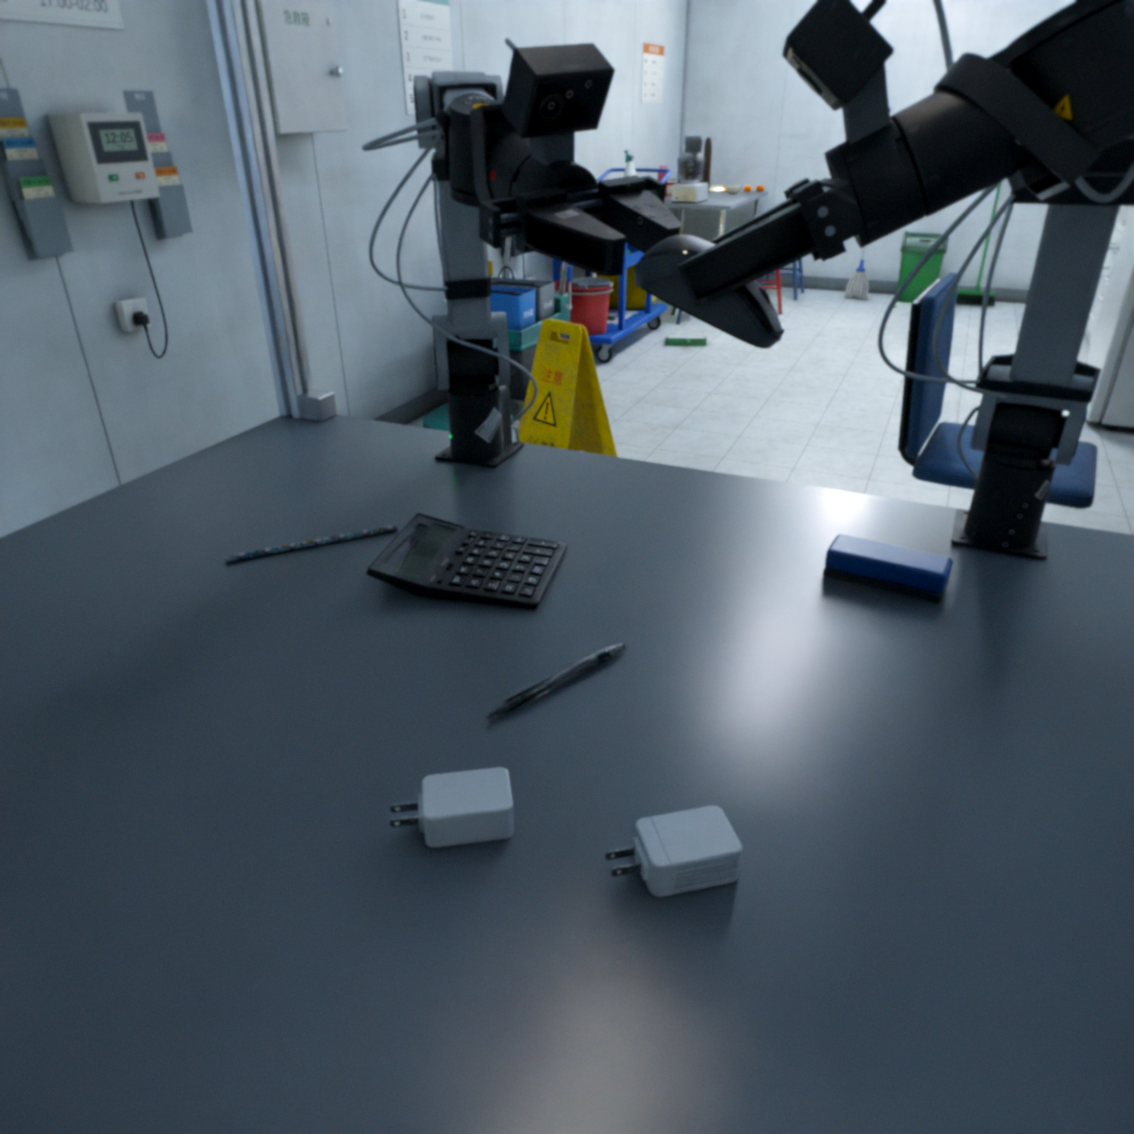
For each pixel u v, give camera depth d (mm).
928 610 772
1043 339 769
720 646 723
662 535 911
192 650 723
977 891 496
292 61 2762
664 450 3696
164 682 682
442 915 483
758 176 6738
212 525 941
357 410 3665
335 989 443
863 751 604
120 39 2368
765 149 6633
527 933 472
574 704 654
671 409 4198
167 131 2559
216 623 761
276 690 672
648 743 613
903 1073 403
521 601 774
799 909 485
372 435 1197
